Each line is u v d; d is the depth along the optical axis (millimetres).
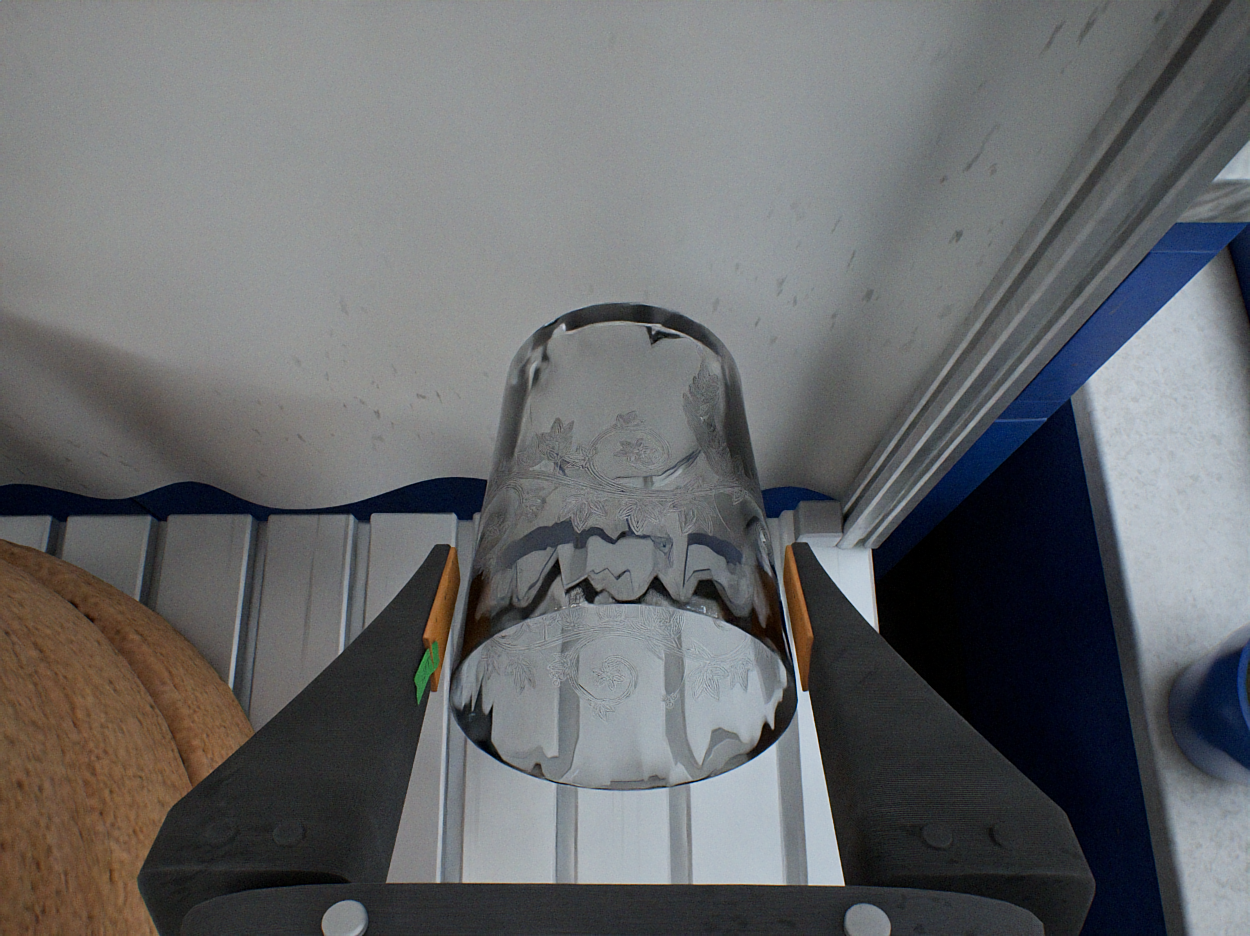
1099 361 581
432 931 124
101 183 248
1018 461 960
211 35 215
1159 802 645
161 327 314
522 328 335
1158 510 706
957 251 289
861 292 312
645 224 265
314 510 811
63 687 289
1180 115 190
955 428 350
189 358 335
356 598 483
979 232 278
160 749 330
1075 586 846
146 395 367
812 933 123
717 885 129
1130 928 759
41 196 249
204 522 483
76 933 233
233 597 471
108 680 319
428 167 257
